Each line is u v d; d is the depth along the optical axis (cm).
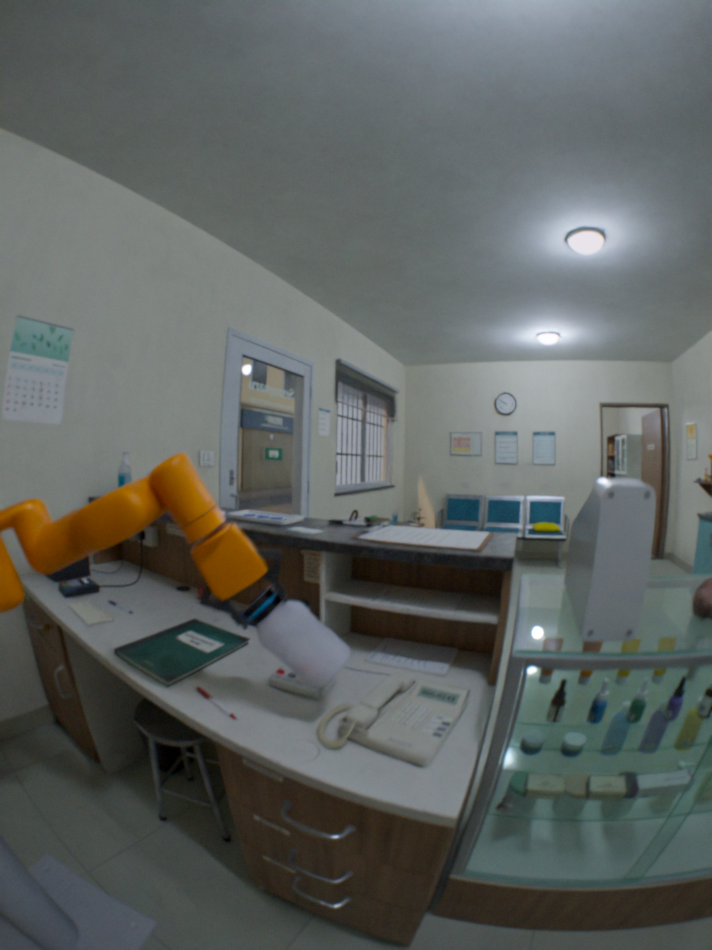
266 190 167.6
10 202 91.1
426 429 545.0
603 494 48.1
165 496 54.4
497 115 105.7
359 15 64.2
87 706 92.3
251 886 57.1
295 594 115.8
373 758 51.0
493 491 501.0
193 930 36.2
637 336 327.4
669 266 184.0
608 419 723.1
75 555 53.0
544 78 79.6
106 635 84.1
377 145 134.2
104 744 93.7
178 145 122.8
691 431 336.6
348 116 115.8
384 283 288.0
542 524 429.7
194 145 125.0
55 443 131.7
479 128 115.6
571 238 184.0
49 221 111.7
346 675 81.0
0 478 107.2
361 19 66.0
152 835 68.5
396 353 493.6
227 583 57.6
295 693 71.9
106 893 38.7
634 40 46.9
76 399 140.8
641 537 45.1
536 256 218.9
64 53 52.5
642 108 75.5
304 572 114.2
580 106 87.8
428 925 44.0
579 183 136.2
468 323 366.1
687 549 330.2
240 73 87.6
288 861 45.2
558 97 87.0
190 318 201.9
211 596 128.9
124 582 129.7
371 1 58.2
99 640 80.3
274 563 62.1
